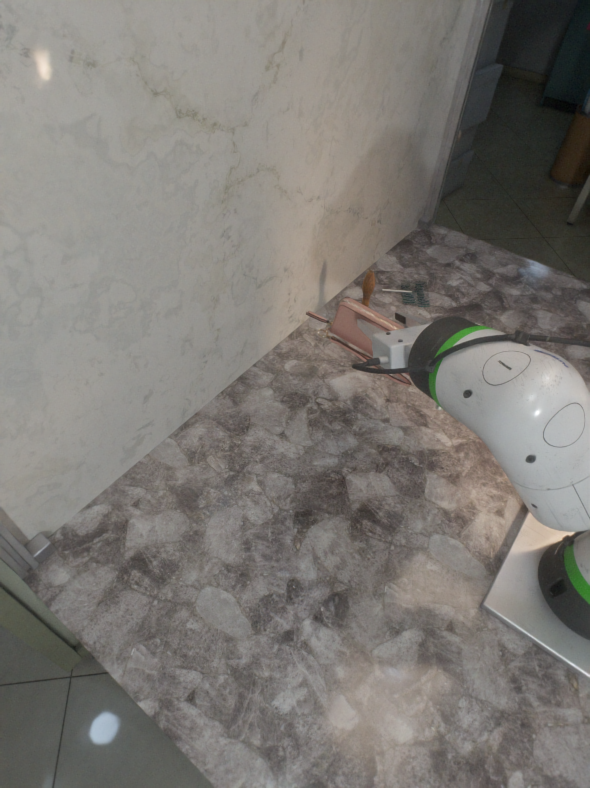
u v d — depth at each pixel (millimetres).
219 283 816
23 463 663
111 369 711
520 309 1203
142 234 636
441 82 1114
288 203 864
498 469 894
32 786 1130
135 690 646
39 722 1210
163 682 653
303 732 622
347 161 954
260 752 607
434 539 800
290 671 667
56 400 656
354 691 654
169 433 915
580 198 2775
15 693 1249
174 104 580
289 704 642
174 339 793
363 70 851
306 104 773
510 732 630
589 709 650
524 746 621
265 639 692
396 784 591
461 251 1364
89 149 523
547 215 2957
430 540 799
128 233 618
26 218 505
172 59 550
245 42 619
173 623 702
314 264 1049
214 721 627
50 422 666
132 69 518
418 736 624
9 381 583
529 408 414
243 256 833
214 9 562
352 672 669
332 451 907
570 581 683
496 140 3675
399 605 729
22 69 437
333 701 646
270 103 708
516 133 3778
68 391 665
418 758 609
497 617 719
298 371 1038
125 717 1223
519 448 442
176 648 681
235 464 881
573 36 3762
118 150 551
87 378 681
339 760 605
